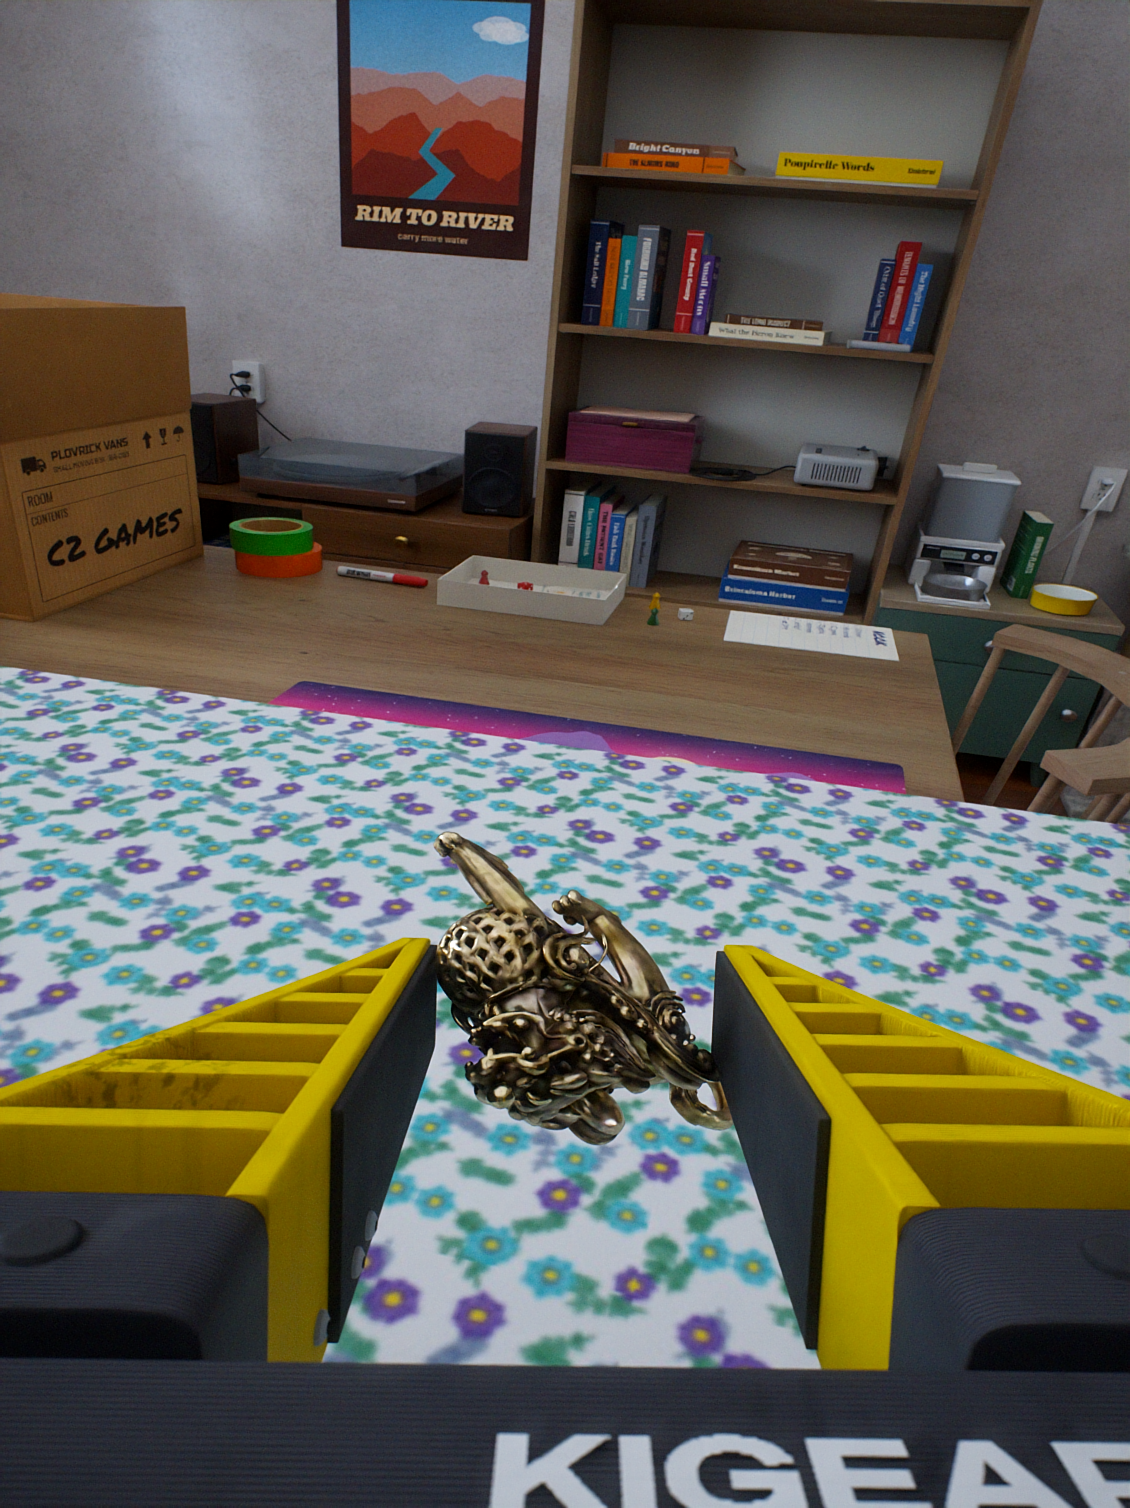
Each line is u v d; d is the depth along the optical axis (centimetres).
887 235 224.8
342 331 261.1
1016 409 240.5
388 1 222.9
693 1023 40.3
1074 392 236.4
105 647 112.8
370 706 102.8
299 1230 7.5
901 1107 9.1
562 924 45.8
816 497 256.5
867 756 101.1
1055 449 243.3
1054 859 54.6
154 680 105.3
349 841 50.9
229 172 246.9
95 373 118.5
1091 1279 6.0
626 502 266.4
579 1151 33.9
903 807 58.9
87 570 125.5
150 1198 6.6
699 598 251.6
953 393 241.3
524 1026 12.5
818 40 209.7
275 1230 6.9
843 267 229.6
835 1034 10.6
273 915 44.7
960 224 221.2
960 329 234.2
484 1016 12.9
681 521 266.1
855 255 228.0
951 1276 6.1
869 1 185.0
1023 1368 5.6
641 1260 30.3
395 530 241.9
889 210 222.4
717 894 49.0
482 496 244.6
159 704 64.4
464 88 228.5
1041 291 227.4
